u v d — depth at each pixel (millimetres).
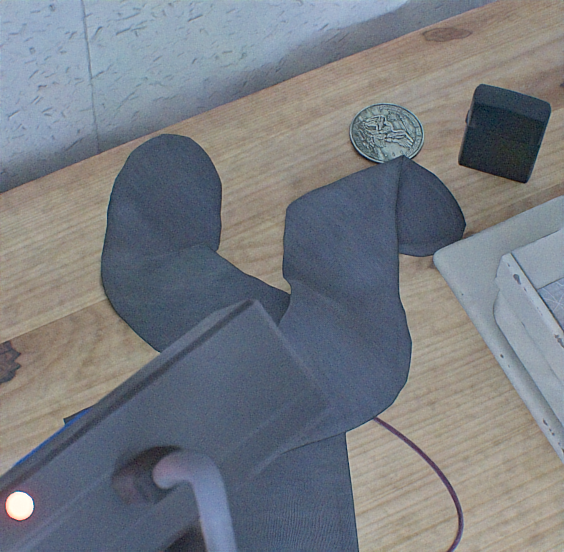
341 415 661
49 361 674
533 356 637
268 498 642
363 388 664
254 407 305
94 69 719
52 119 736
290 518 638
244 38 759
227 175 729
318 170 733
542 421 656
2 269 697
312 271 700
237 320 306
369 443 660
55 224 711
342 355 669
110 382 670
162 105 773
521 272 621
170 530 294
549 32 785
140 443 295
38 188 721
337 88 759
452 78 766
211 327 305
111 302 687
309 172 732
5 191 767
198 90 778
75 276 697
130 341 681
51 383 668
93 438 291
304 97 755
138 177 723
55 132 746
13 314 685
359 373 666
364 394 664
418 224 717
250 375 305
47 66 699
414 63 770
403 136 743
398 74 765
